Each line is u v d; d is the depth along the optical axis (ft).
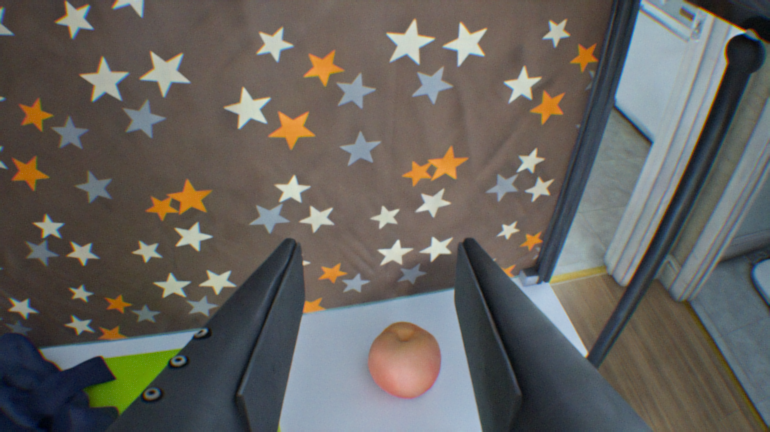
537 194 1.849
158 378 0.234
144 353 1.814
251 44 1.214
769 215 5.857
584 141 1.649
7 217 1.338
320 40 1.254
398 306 2.056
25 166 1.246
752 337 5.192
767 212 5.781
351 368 1.838
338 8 1.204
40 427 1.478
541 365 0.247
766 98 3.869
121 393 1.677
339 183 1.596
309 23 1.214
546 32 1.379
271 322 0.303
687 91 4.152
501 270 0.361
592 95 1.554
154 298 1.747
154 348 1.849
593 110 1.564
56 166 1.281
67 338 1.783
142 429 0.195
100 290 1.654
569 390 0.225
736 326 5.327
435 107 1.483
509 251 2.044
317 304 1.983
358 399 1.746
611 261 5.877
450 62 1.387
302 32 1.226
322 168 1.540
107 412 1.463
